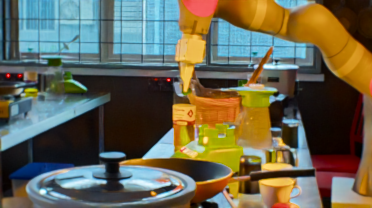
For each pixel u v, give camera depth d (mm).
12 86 3148
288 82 4028
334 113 4427
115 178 1057
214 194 1359
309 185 1975
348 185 2540
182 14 2147
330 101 4420
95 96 4203
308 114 4449
